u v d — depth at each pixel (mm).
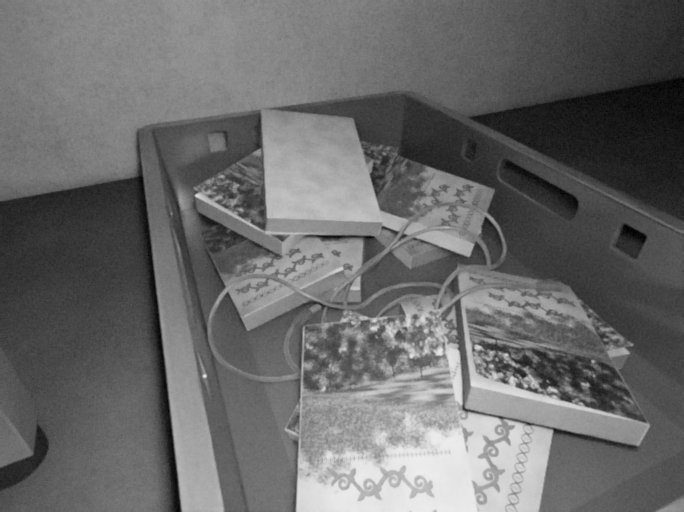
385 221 474
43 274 520
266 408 359
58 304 476
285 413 355
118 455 334
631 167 740
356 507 263
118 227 605
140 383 388
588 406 272
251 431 342
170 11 632
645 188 677
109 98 656
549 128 898
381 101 666
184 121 577
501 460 291
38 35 586
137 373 398
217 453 217
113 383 389
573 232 439
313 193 414
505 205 520
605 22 981
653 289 375
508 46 906
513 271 503
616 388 292
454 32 838
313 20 720
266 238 404
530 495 276
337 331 339
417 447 279
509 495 277
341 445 287
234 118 594
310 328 345
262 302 409
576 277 446
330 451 285
